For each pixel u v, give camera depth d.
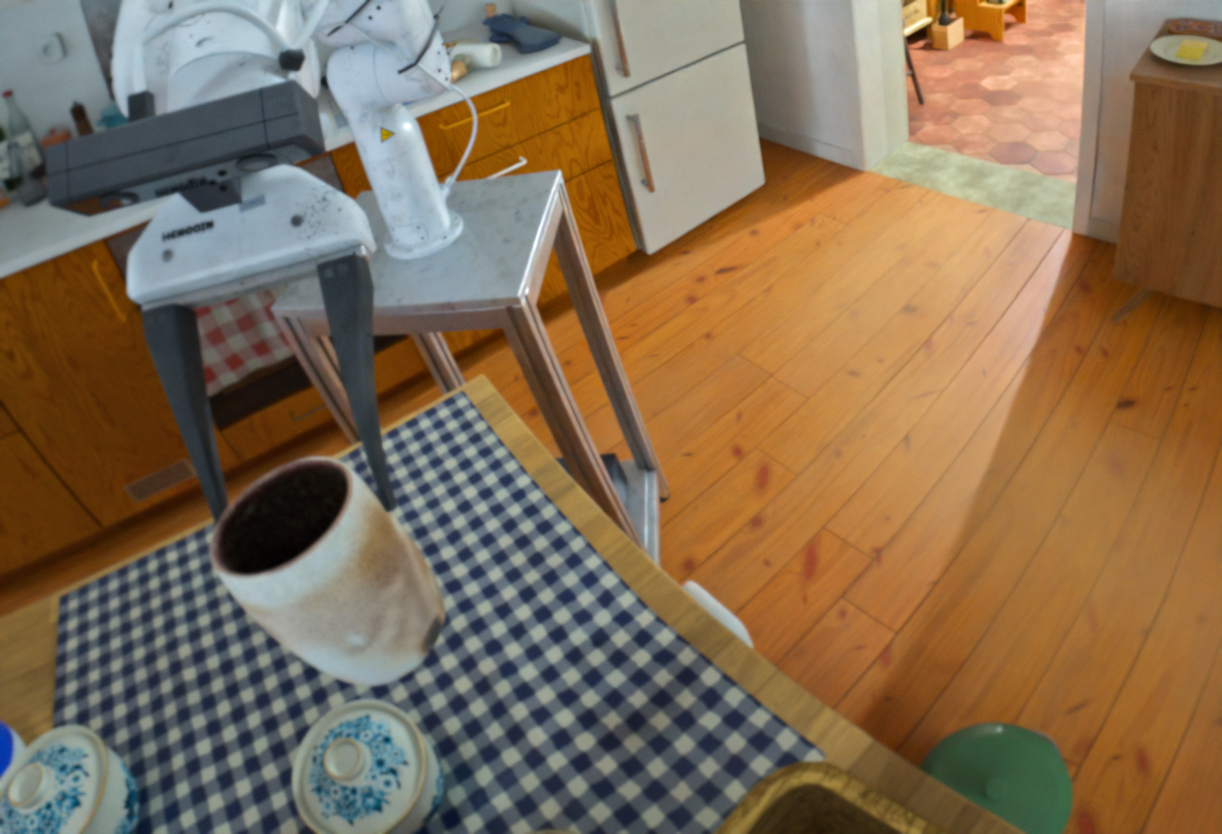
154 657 0.232
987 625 0.896
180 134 0.190
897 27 2.741
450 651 0.313
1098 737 0.635
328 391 0.726
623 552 0.417
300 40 0.284
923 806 0.216
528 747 0.250
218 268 0.210
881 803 0.149
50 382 0.787
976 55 3.796
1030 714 0.706
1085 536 1.041
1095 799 0.533
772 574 1.063
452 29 2.233
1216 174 1.317
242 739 0.201
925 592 0.988
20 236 0.845
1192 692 0.662
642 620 0.357
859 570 1.057
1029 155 2.629
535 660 0.317
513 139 1.745
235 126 0.201
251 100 0.208
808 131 2.869
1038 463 1.251
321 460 0.194
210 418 0.187
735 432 1.456
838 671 0.844
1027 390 1.473
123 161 0.175
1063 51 3.684
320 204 0.244
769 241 2.273
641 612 0.363
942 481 1.251
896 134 2.830
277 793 0.176
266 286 0.227
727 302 1.965
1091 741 0.632
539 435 1.448
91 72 1.298
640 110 2.098
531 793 0.220
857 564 1.071
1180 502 1.057
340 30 0.696
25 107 1.136
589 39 2.002
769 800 0.154
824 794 0.166
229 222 0.223
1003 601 0.939
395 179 0.788
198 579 0.313
